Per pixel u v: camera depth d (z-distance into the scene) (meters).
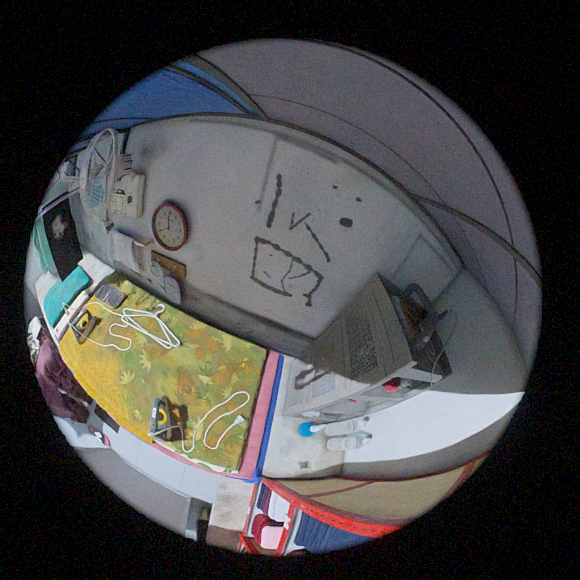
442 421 0.264
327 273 0.601
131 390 0.420
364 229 0.470
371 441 0.520
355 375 0.408
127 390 0.406
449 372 0.304
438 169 0.107
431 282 0.523
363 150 0.250
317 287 0.646
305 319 0.771
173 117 0.221
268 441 0.577
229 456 0.430
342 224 0.475
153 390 0.484
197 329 0.803
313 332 0.823
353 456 0.538
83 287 0.514
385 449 0.416
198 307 0.844
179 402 0.515
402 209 0.390
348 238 0.502
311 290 0.661
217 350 0.773
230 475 0.370
